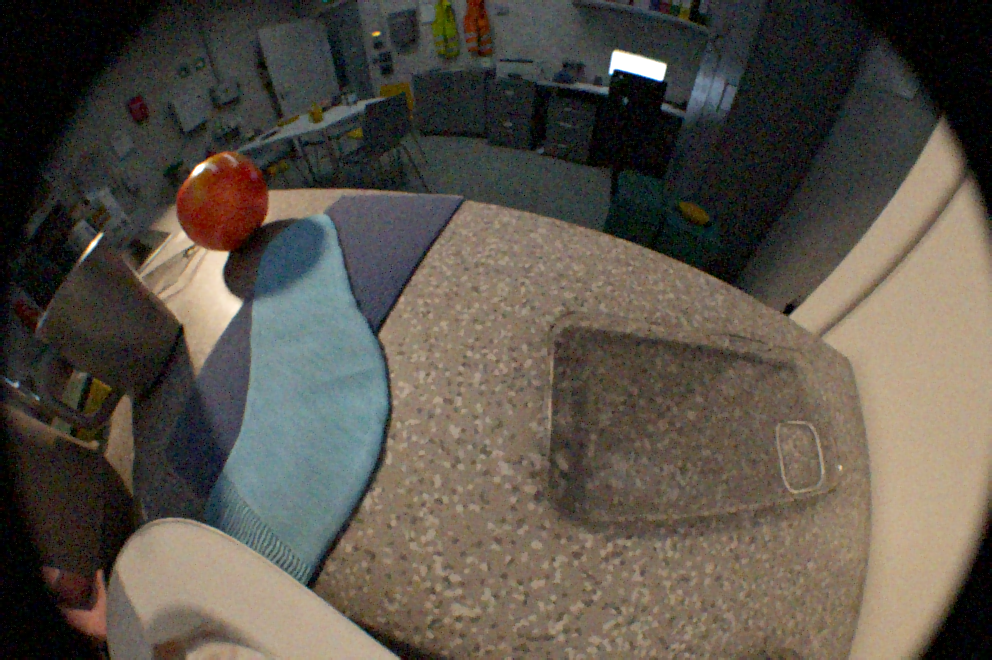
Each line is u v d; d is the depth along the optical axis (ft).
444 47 5.960
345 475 0.290
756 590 0.213
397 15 4.820
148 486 0.238
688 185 3.717
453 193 6.064
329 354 0.363
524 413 0.342
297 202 0.640
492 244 0.495
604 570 0.252
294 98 6.902
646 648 0.200
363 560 0.251
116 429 0.272
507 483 0.301
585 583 0.246
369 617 0.218
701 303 0.442
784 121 1.708
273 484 0.271
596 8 3.866
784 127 1.773
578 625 0.222
